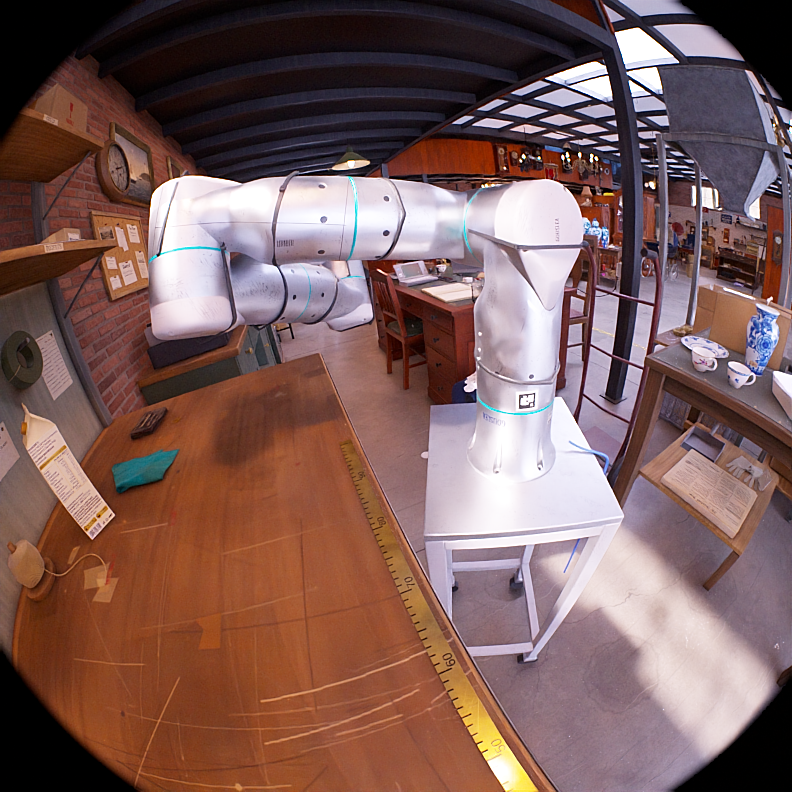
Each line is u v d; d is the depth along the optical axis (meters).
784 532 0.758
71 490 0.341
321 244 0.314
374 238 0.330
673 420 1.693
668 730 0.380
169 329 0.270
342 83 1.711
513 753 0.144
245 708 0.189
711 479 0.933
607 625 0.840
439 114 2.625
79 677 0.144
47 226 0.448
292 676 0.227
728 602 0.681
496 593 1.074
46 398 0.487
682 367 0.820
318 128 2.647
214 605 0.294
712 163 0.872
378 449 1.972
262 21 0.674
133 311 1.138
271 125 2.174
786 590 0.520
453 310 1.679
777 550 0.714
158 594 0.297
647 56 1.435
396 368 2.966
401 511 1.521
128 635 0.233
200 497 0.466
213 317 0.294
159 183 1.502
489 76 1.594
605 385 2.253
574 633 0.855
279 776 0.128
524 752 0.143
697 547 0.965
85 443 0.626
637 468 1.111
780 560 0.662
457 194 0.372
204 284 0.280
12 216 0.302
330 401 0.702
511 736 0.160
